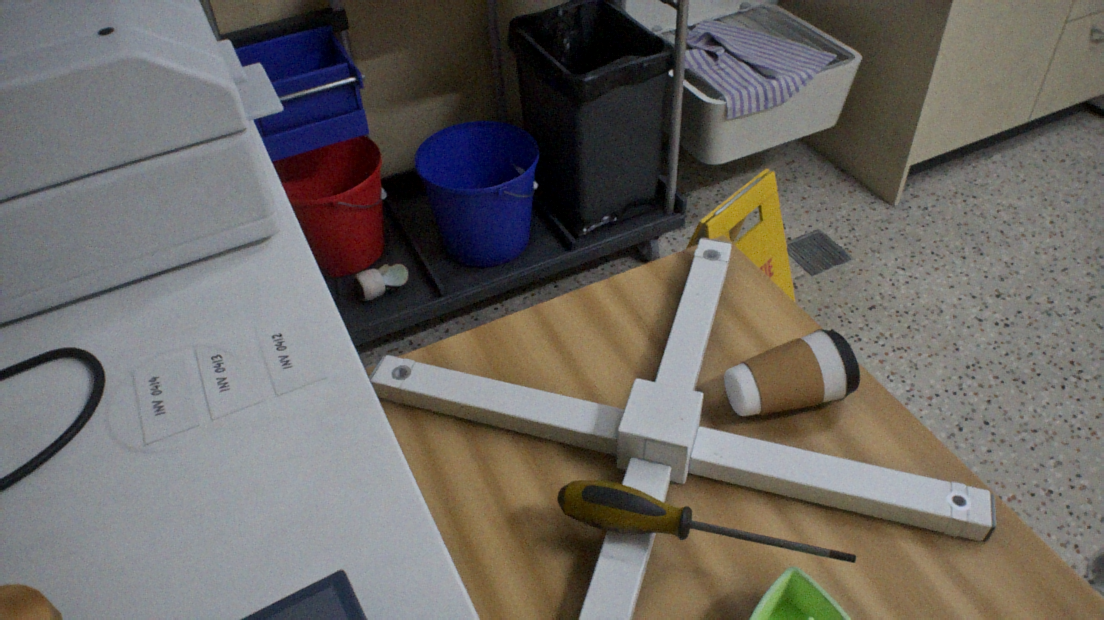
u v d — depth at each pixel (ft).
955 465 2.283
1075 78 7.979
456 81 7.025
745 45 7.123
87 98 1.230
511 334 2.730
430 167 6.390
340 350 1.339
